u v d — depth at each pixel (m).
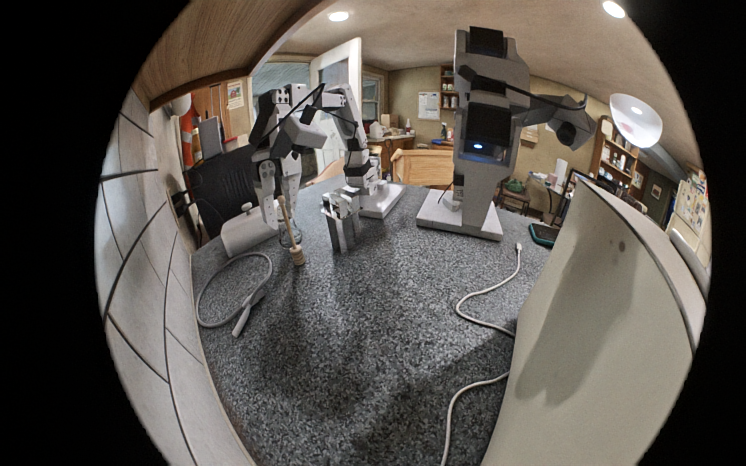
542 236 0.329
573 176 1.870
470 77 0.089
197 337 0.130
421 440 0.104
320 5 0.104
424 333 0.190
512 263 0.281
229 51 0.119
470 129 0.095
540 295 0.142
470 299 0.226
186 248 0.273
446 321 0.202
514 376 0.124
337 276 0.257
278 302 0.211
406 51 1.739
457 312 0.208
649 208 1.957
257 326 0.177
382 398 0.135
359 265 0.277
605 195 0.072
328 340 0.178
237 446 0.058
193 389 0.059
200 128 0.269
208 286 0.210
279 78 2.127
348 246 0.300
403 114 3.020
